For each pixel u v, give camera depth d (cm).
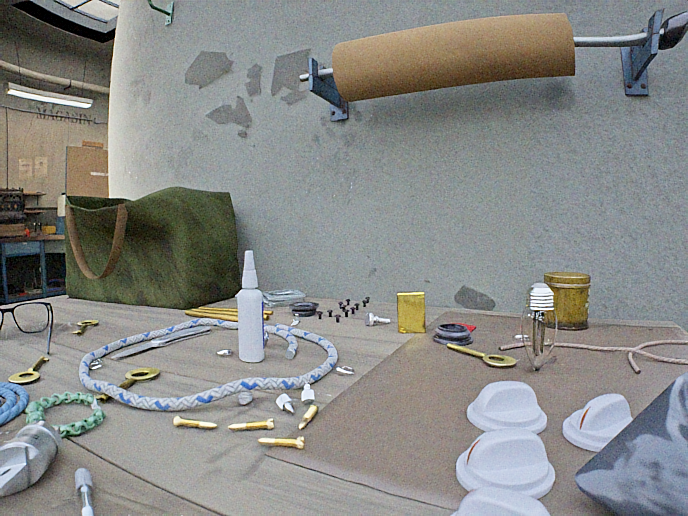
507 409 30.6
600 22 60.3
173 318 68.3
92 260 86.7
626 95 60.1
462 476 23.6
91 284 86.2
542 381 38.9
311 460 26.4
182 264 74.5
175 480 24.1
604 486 18.8
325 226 84.9
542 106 66.2
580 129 64.1
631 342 49.7
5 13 460.6
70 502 20.4
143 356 48.3
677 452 17.5
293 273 89.2
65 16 489.6
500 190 70.2
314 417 32.5
